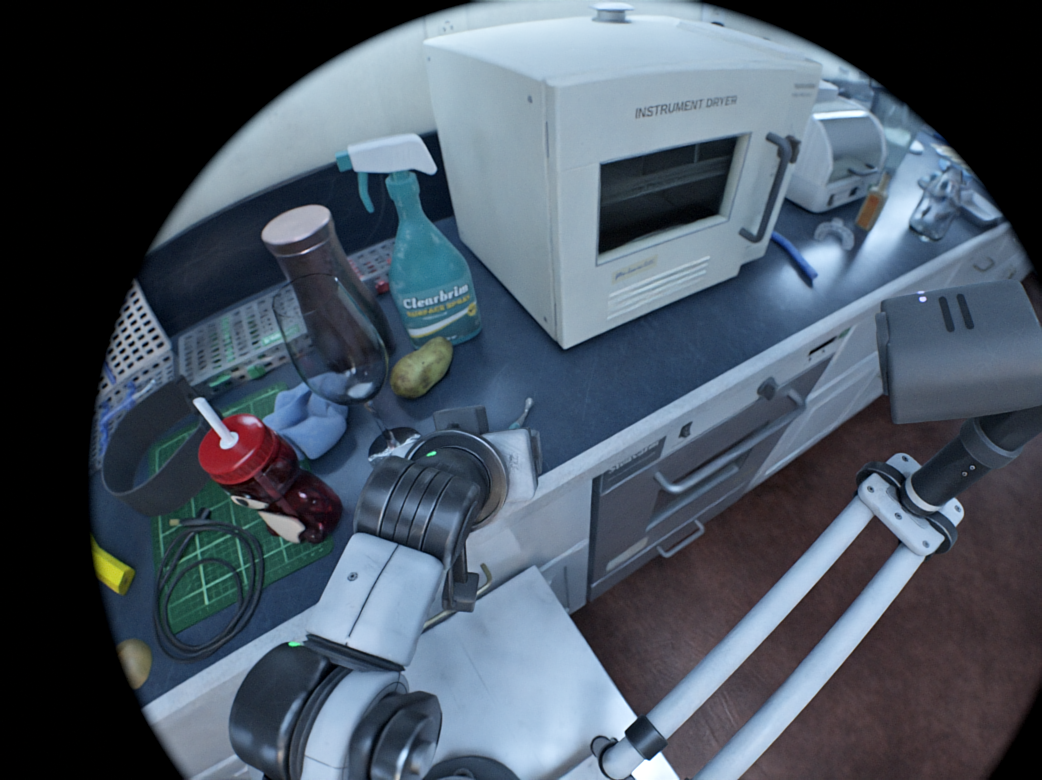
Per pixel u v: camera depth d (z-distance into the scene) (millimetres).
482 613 615
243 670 396
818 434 1408
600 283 534
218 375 546
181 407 524
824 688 1170
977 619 1261
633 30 472
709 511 1226
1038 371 145
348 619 163
